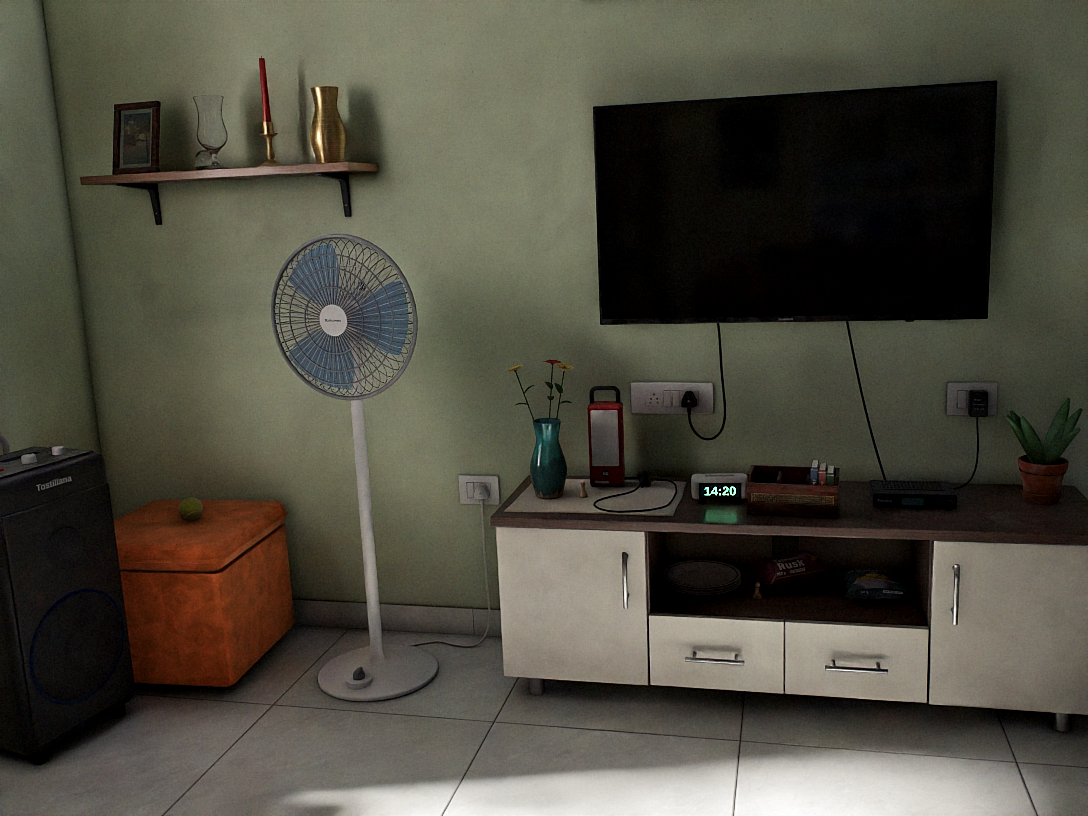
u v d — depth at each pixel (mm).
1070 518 2352
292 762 2415
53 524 2427
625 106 2613
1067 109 2448
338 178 2826
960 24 2464
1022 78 2457
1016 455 2631
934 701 2403
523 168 2772
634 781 2275
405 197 2863
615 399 2842
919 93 2452
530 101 2732
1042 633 2316
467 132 2787
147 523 2900
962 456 2662
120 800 2289
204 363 3109
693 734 2460
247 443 3131
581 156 2730
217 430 3145
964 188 2471
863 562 2751
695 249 2644
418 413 2983
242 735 2551
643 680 2560
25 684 2389
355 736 2521
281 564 3060
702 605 2560
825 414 2720
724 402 2746
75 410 3141
